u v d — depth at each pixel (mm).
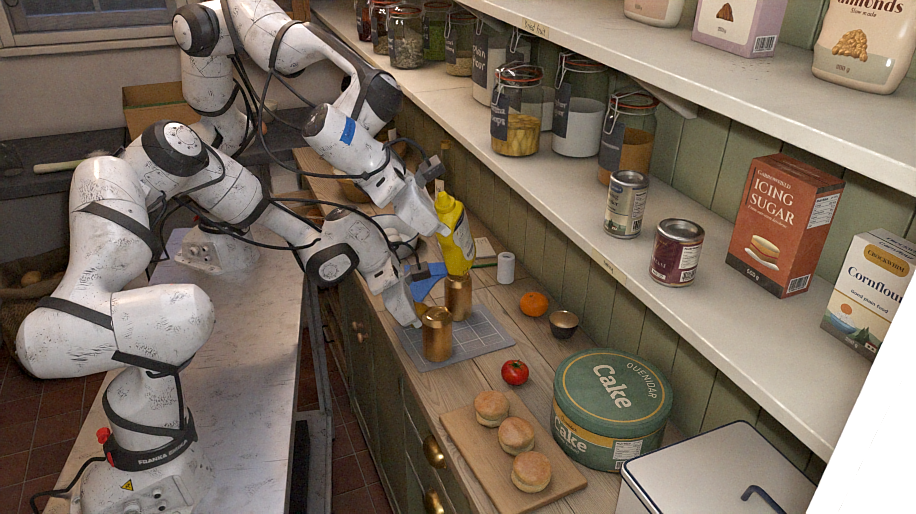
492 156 1230
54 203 2699
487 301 1606
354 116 1140
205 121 1533
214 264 1673
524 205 1678
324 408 2275
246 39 1218
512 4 1082
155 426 964
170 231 2954
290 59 1212
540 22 957
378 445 2057
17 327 2490
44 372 863
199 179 1165
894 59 632
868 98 643
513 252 1799
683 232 830
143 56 2566
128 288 2533
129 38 2508
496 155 1234
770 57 785
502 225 1833
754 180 823
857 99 640
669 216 1022
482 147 1270
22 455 2295
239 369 1346
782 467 930
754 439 976
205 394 1281
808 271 818
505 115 1183
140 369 919
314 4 2612
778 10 756
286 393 1286
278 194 2510
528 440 1140
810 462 955
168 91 2548
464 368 1387
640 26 937
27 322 860
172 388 961
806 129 570
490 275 1710
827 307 758
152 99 2537
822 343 748
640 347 1309
